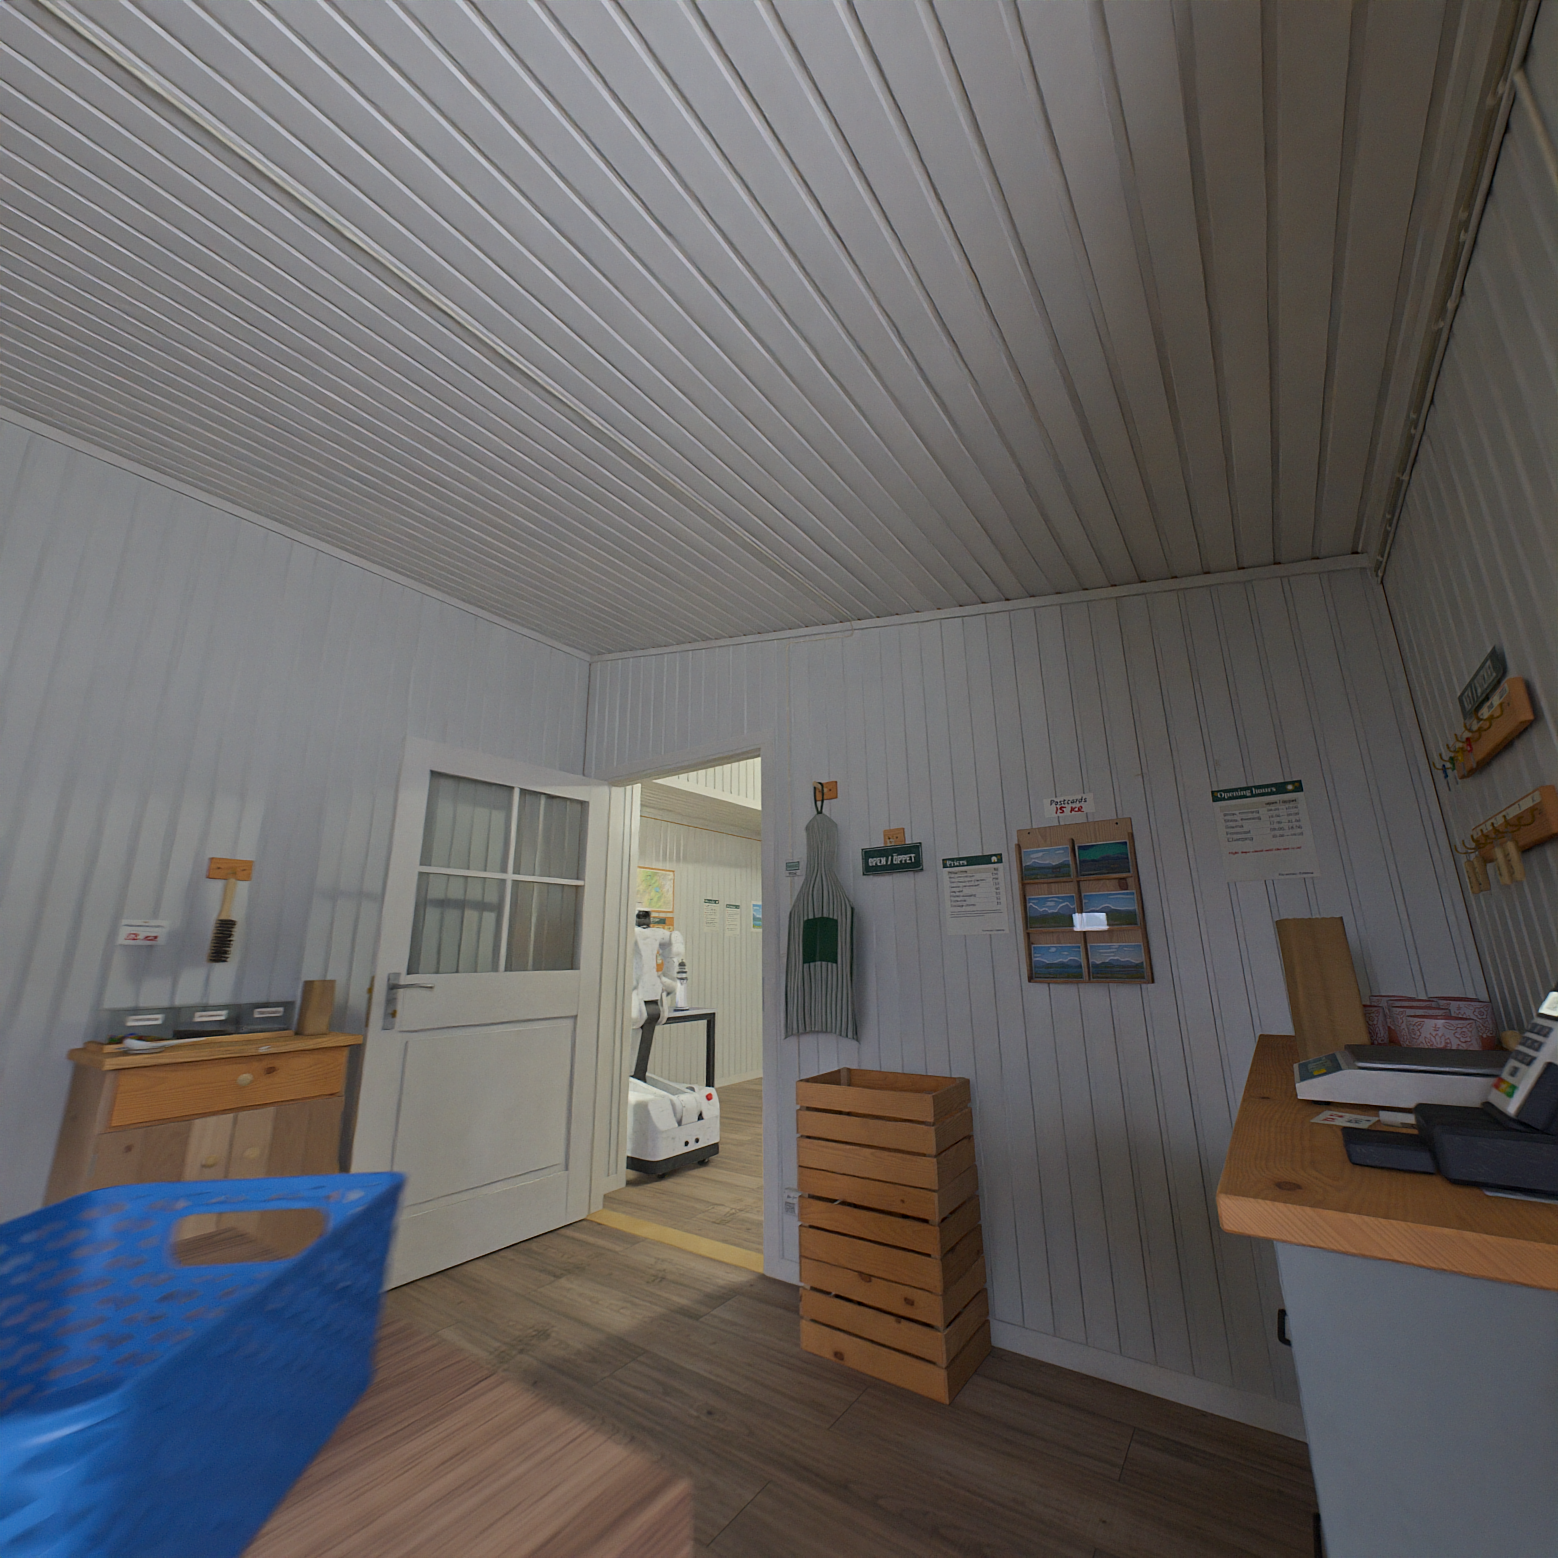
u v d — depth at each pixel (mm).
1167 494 1728
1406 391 1291
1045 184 1036
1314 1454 541
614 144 1064
